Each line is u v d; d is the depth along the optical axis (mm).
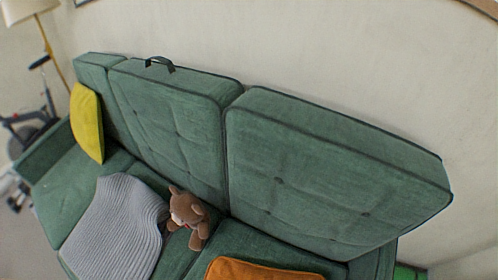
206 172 591
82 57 698
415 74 301
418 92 319
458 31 188
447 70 247
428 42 243
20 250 606
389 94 365
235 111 380
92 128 701
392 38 285
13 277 464
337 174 334
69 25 865
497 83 177
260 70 505
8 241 604
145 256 525
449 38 208
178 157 617
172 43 580
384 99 380
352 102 433
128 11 556
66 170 757
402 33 266
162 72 493
